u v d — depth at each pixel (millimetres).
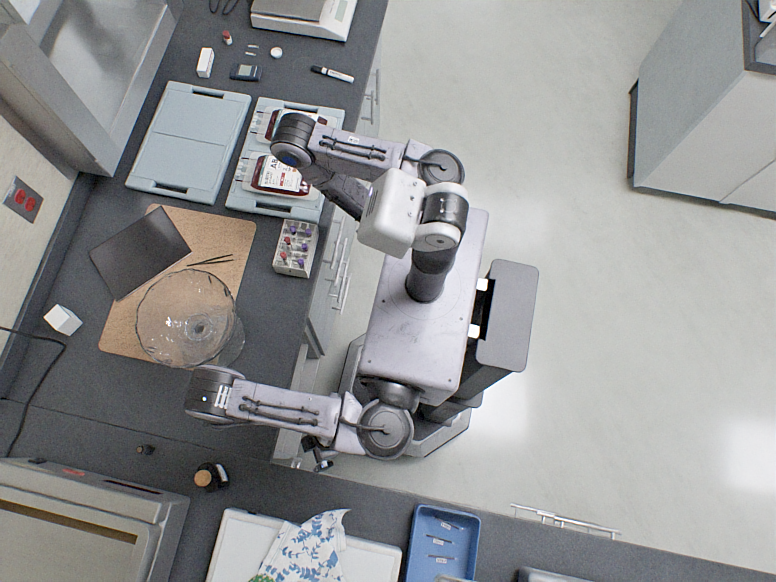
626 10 2815
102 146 1331
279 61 1621
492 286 1132
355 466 2094
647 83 2413
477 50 2736
